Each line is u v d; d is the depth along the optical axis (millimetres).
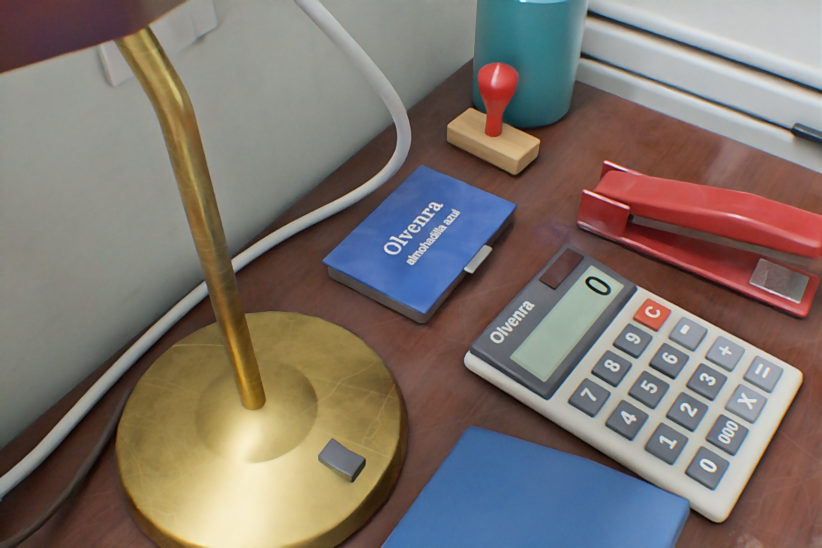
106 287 434
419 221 479
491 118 519
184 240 472
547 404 391
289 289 461
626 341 413
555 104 553
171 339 436
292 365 397
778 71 559
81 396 411
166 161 431
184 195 270
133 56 234
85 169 386
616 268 471
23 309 392
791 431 393
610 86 650
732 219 430
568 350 409
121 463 368
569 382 399
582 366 406
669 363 403
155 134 415
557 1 491
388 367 422
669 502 289
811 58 553
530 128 564
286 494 352
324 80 518
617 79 642
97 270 423
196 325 443
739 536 355
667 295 456
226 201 489
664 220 456
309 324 423
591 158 542
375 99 580
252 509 348
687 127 566
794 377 400
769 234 422
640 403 390
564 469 310
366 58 354
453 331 439
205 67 424
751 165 536
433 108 583
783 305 442
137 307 463
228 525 344
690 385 394
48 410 405
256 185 507
